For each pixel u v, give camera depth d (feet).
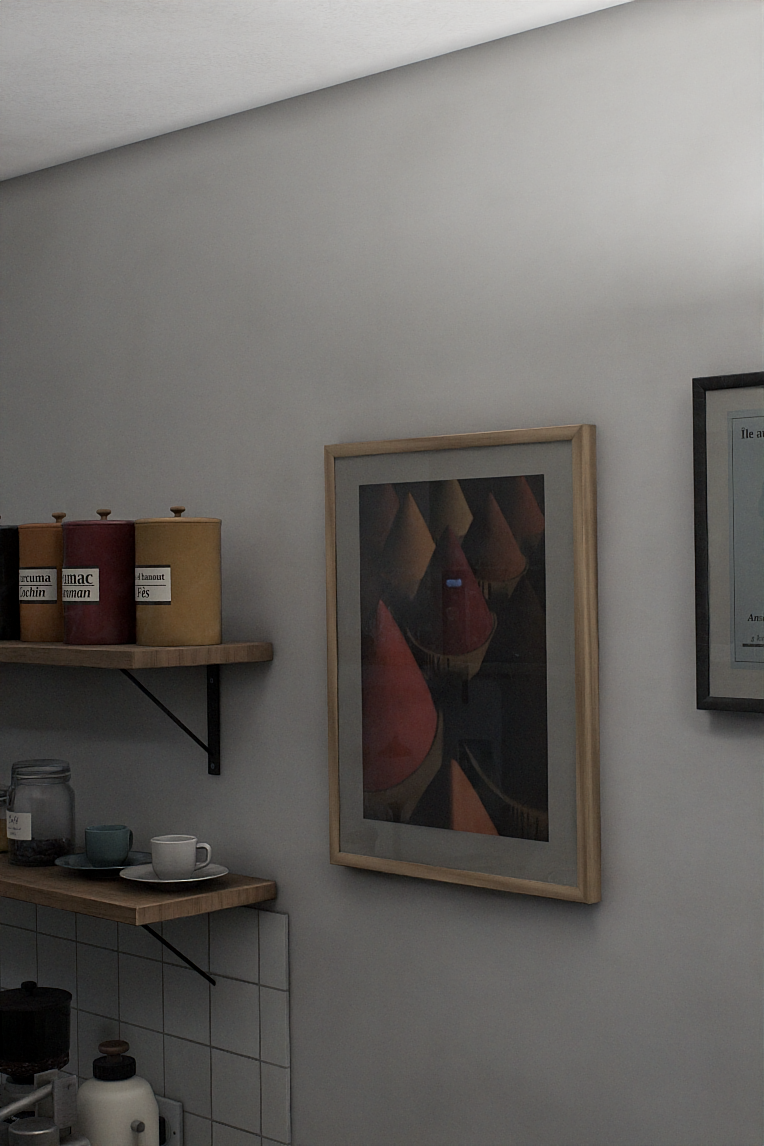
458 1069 6.687
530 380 6.407
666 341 5.989
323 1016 7.203
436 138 6.716
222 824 7.631
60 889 7.232
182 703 7.812
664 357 5.995
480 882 6.497
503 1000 6.527
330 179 7.122
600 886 6.202
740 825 5.803
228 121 7.557
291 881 7.328
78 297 8.321
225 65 6.802
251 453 7.474
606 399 6.169
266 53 6.650
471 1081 6.641
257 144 7.428
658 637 6.025
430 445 6.648
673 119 5.957
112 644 7.336
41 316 8.532
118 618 7.343
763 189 5.716
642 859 6.081
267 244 7.390
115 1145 7.102
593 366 6.207
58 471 8.446
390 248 6.892
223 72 6.898
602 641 6.192
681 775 5.965
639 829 6.089
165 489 7.880
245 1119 7.509
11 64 6.743
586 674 6.150
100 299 8.201
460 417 6.646
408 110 6.816
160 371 7.896
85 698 8.314
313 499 7.211
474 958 6.625
